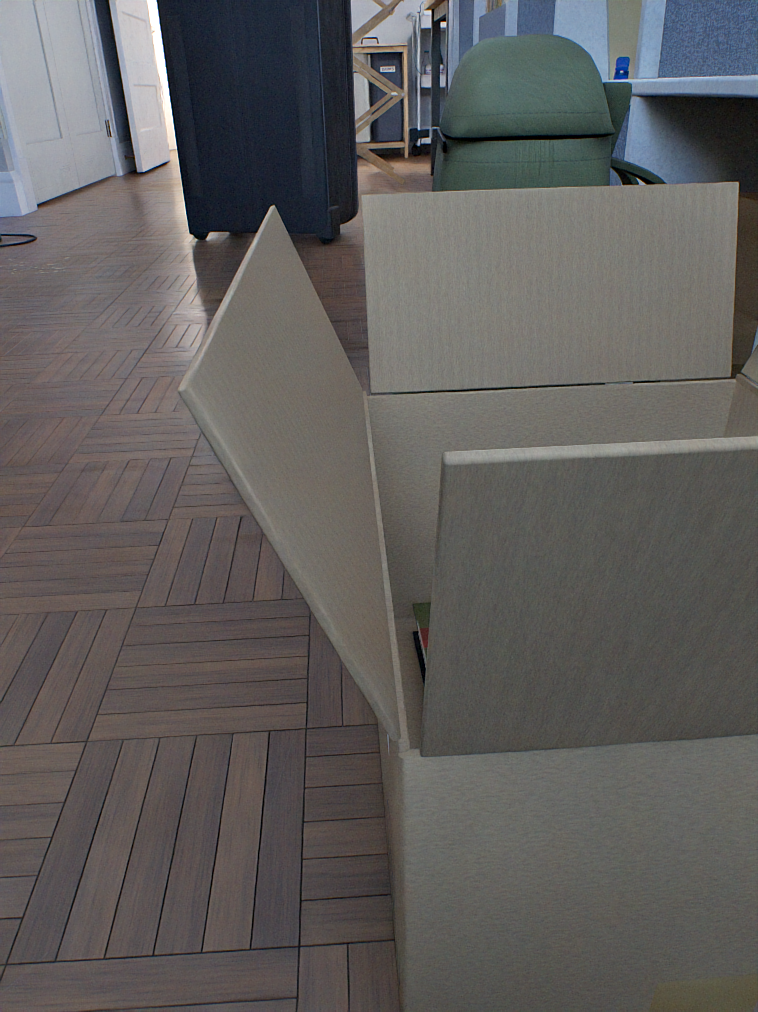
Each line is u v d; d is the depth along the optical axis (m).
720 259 0.504
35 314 1.535
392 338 0.505
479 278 0.500
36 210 3.027
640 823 0.259
